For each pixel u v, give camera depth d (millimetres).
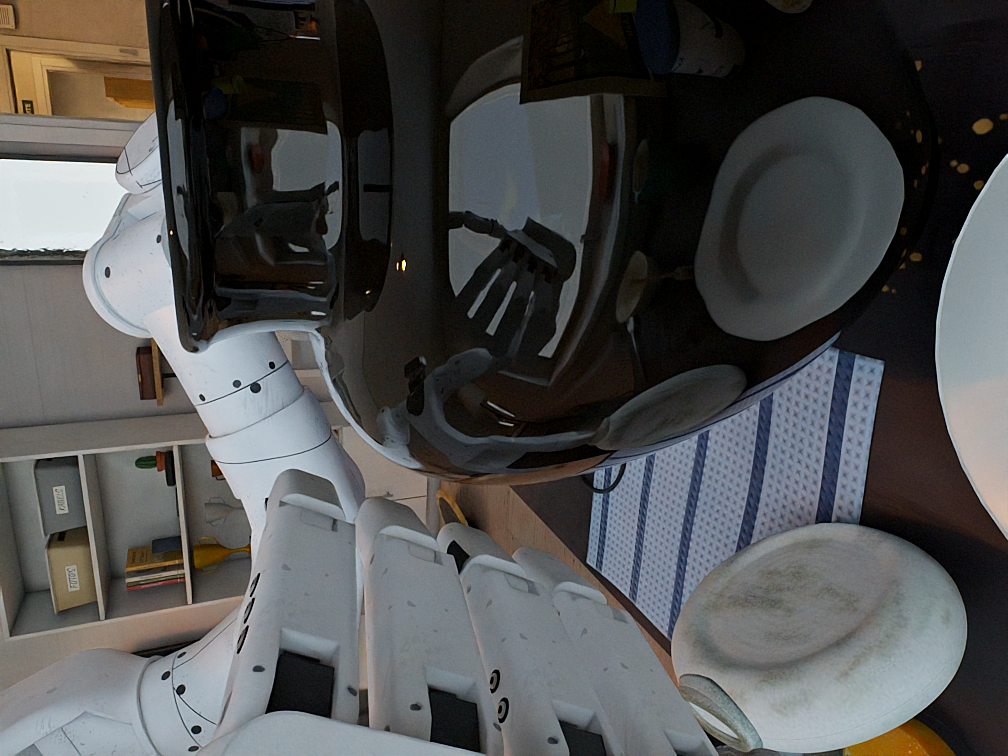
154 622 3461
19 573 3095
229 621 576
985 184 284
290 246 206
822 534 341
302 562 108
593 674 125
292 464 521
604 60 164
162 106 177
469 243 174
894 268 274
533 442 215
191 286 197
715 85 174
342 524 125
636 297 184
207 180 186
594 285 179
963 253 274
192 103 180
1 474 2944
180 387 3184
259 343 515
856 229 219
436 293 183
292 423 518
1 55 4732
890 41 225
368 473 3272
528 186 168
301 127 195
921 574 284
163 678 562
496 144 166
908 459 324
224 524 3433
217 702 549
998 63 276
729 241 188
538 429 209
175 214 184
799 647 286
